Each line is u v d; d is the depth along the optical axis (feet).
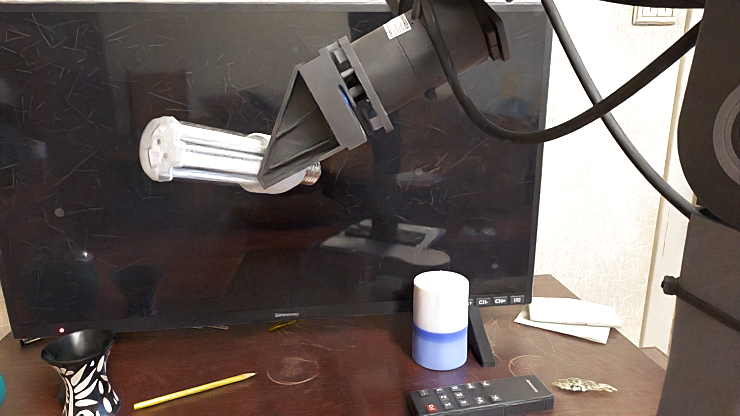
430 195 2.294
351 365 2.281
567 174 3.166
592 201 3.235
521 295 2.489
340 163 2.205
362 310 2.406
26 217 2.104
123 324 2.280
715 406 0.630
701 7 0.773
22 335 2.237
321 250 2.300
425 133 2.216
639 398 2.028
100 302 2.238
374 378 2.183
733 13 0.526
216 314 2.322
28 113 2.001
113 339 1.947
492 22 1.196
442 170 2.269
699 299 0.635
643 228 3.332
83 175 2.088
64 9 1.922
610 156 3.169
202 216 2.193
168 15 1.969
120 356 2.379
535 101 2.238
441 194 2.299
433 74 1.251
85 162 2.075
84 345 2.006
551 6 1.144
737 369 0.600
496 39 1.210
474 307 2.465
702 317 0.635
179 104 2.060
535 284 3.099
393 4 1.402
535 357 2.324
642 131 3.151
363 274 2.356
